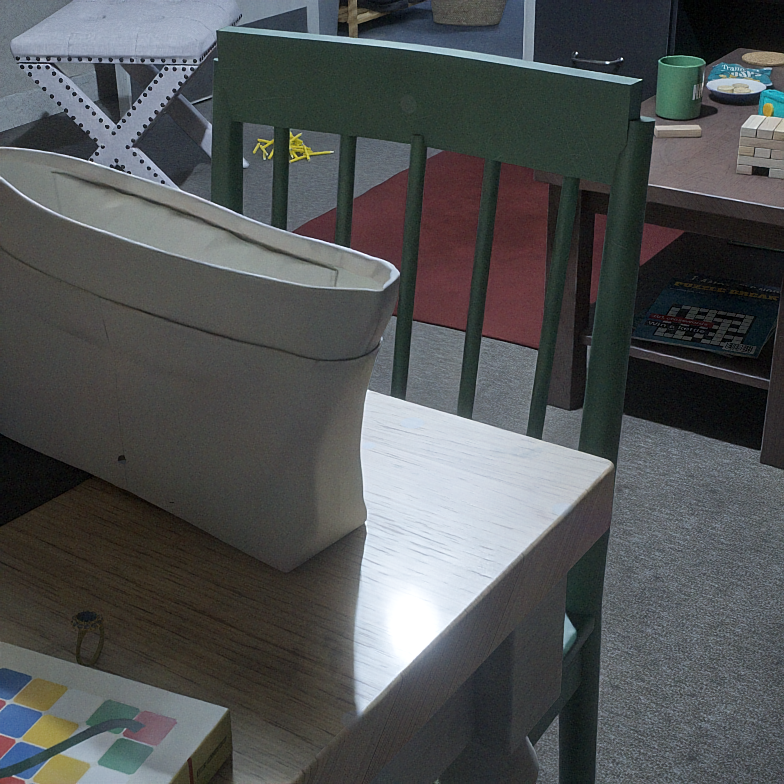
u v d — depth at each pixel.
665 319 2.380
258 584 0.644
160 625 0.617
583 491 0.714
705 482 2.189
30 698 0.539
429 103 1.089
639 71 3.539
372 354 0.606
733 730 1.673
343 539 0.677
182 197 0.691
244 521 0.658
